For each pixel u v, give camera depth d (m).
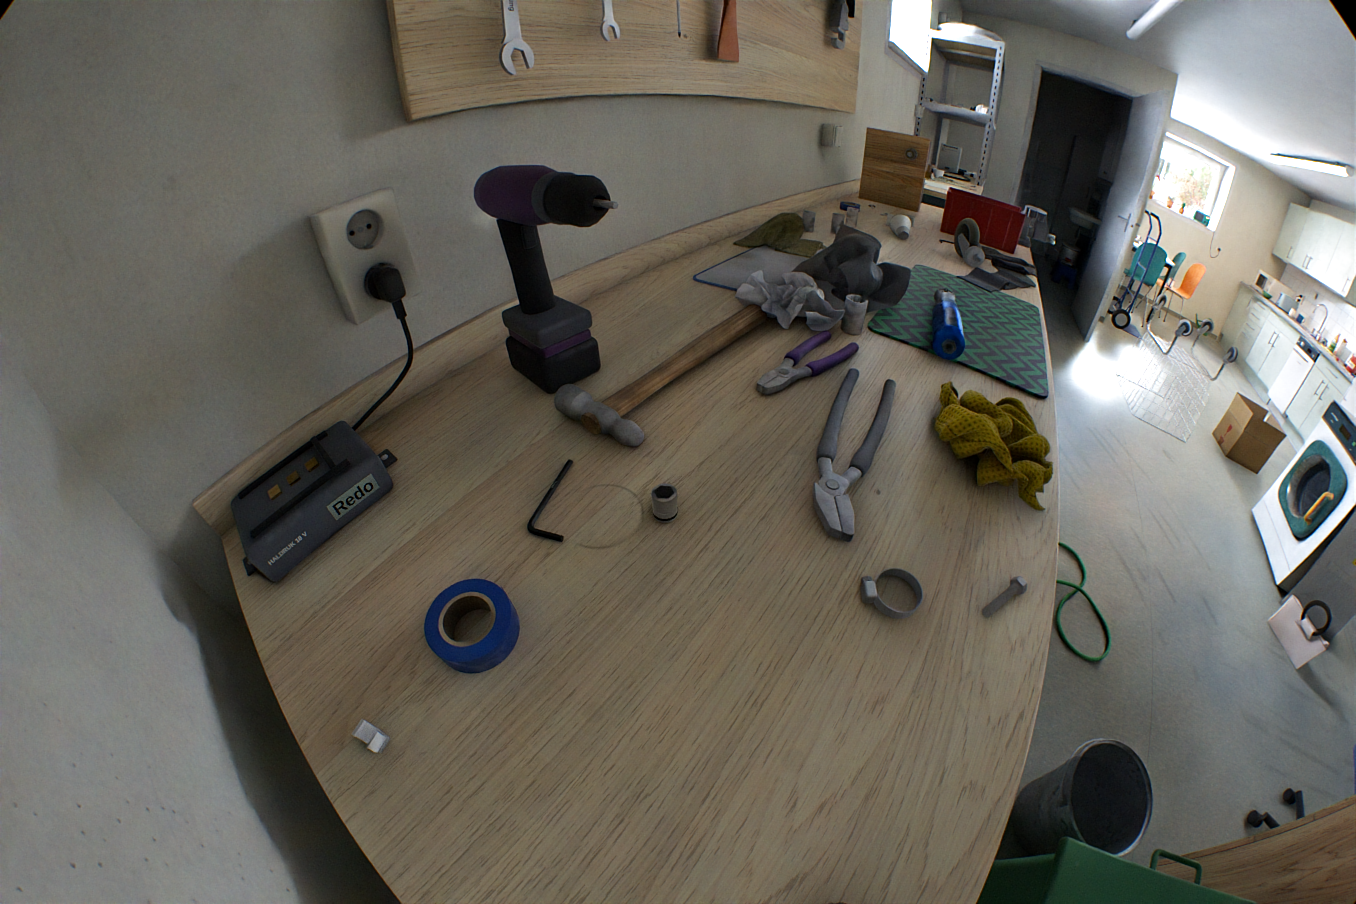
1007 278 0.798
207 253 0.244
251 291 0.295
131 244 0.180
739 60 0.634
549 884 0.170
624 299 0.656
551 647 0.273
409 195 0.385
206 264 0.247
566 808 0.201
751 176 0.891
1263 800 0.432
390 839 0.176
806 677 0.253
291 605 0.284
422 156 0.373
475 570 0.316
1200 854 0.371
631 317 0.608
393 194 0.339
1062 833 0.553
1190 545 1.227
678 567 0.316
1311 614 0.740
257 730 0.256
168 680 0.182
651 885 0.171
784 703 0.242
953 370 0.504
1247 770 0.536
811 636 0.273
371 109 0.302
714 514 0.350
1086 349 2.502
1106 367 2.325
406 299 0.405
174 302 0.235
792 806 0.198
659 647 0.273
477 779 0.209
